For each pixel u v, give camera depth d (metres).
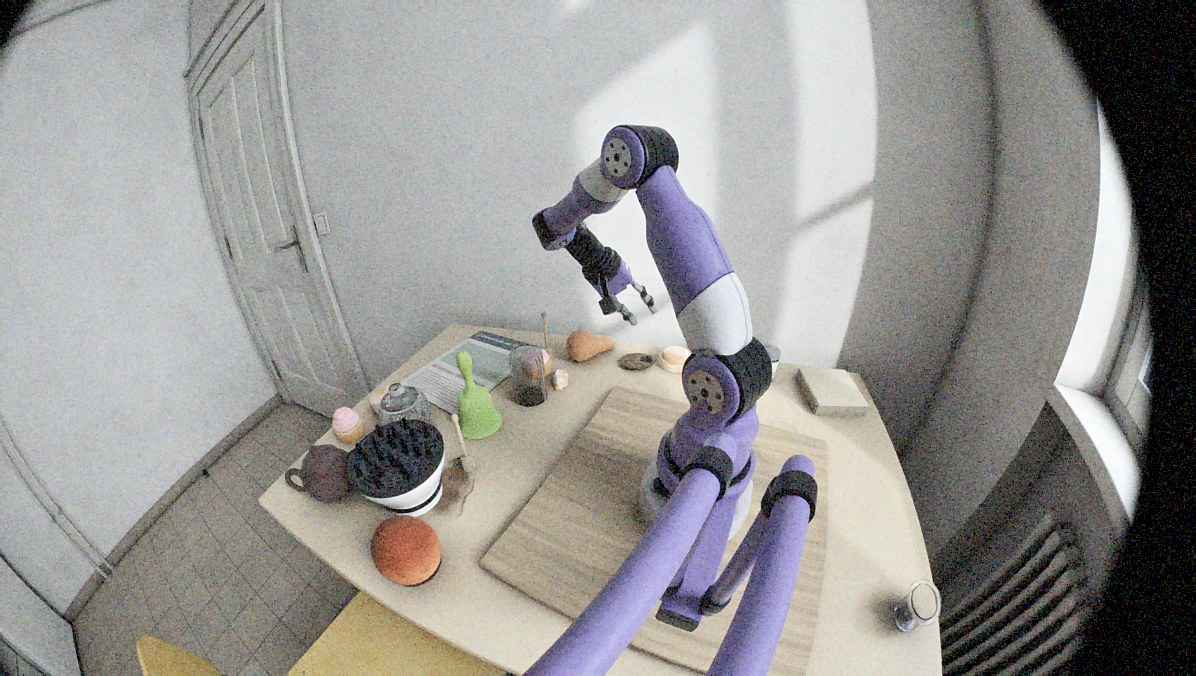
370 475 0.437
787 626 0.253
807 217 0.544
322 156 0.936
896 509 0.323
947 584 0.371
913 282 0.472
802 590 0.282
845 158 0.444
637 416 0.588
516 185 0.773
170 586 0.851
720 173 0.584
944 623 0.277
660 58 0.504
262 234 1.311
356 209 0.998
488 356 0.834
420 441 0.488
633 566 0.100
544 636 0.318
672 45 0.479
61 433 0.628
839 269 0.559
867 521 0.330
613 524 0.421
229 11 0.651
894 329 0.542
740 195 0.589
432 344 0.928
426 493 0.450
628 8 0.462
